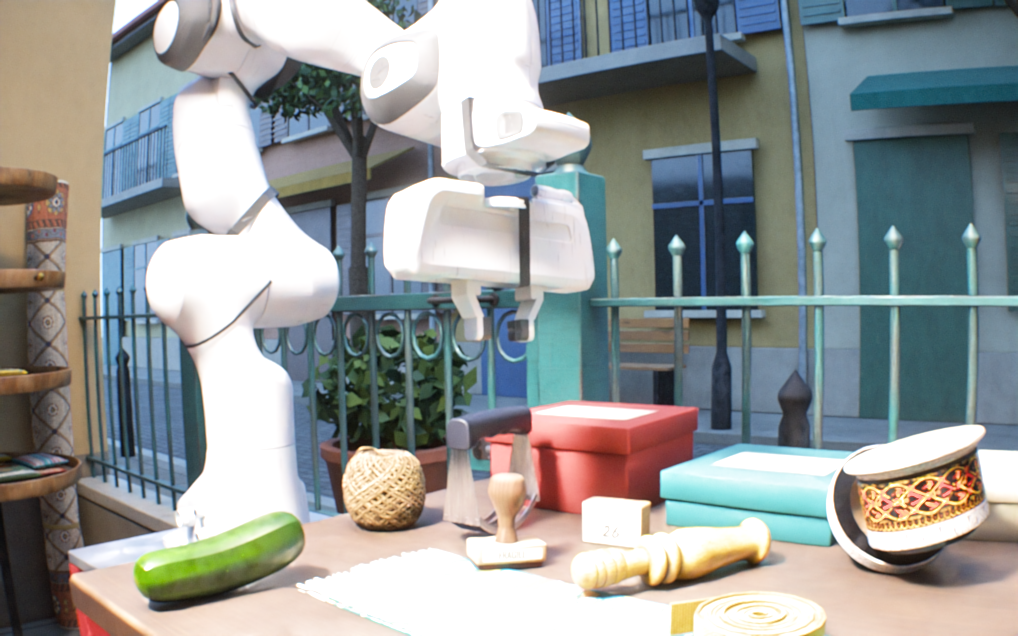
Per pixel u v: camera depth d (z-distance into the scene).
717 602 0.495
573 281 0.716
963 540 0.649
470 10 0.658
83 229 2.477
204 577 0.558
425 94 0.684
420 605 0.568
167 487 2.099
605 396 1.253
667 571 0.594
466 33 0.657
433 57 0.675
